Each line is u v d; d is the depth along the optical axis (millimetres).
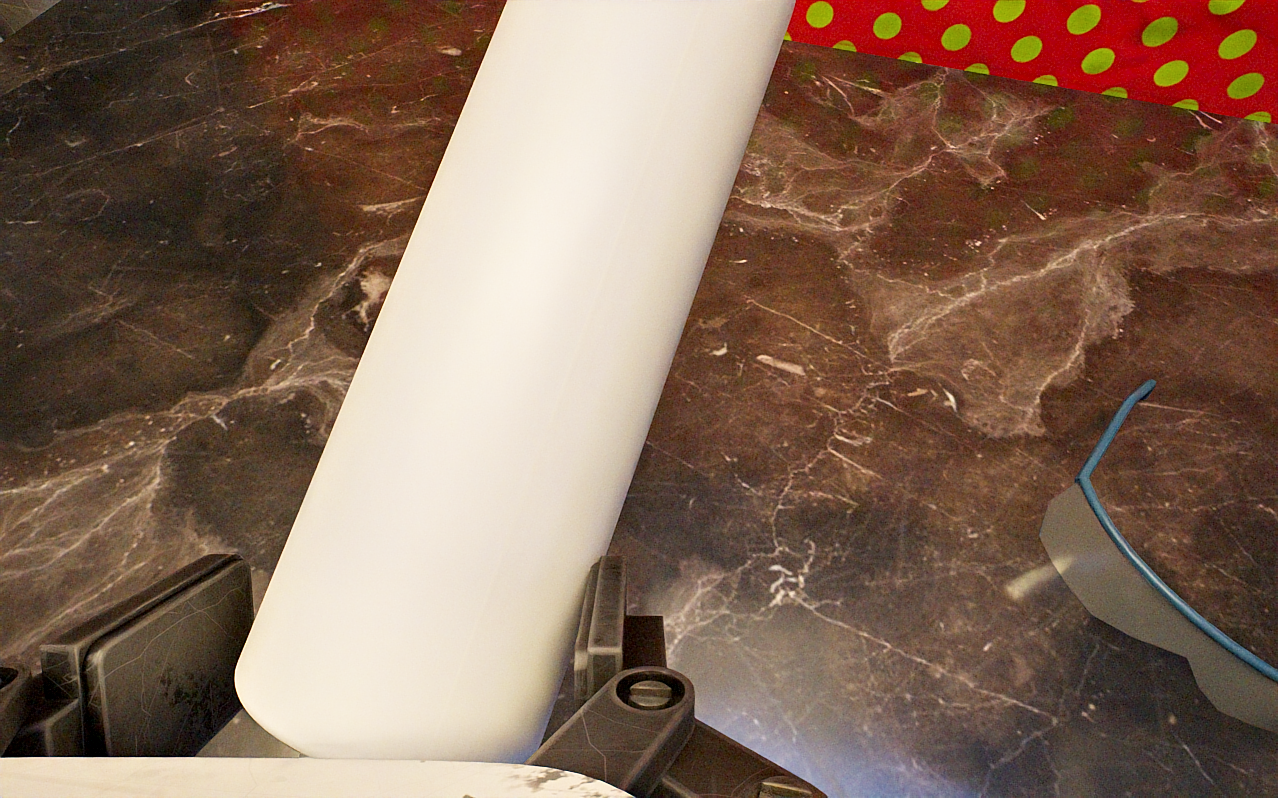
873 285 431
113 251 420
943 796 276
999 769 283
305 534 115
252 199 450
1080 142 524
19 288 401
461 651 108
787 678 299
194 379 371
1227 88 536
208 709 119
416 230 128
